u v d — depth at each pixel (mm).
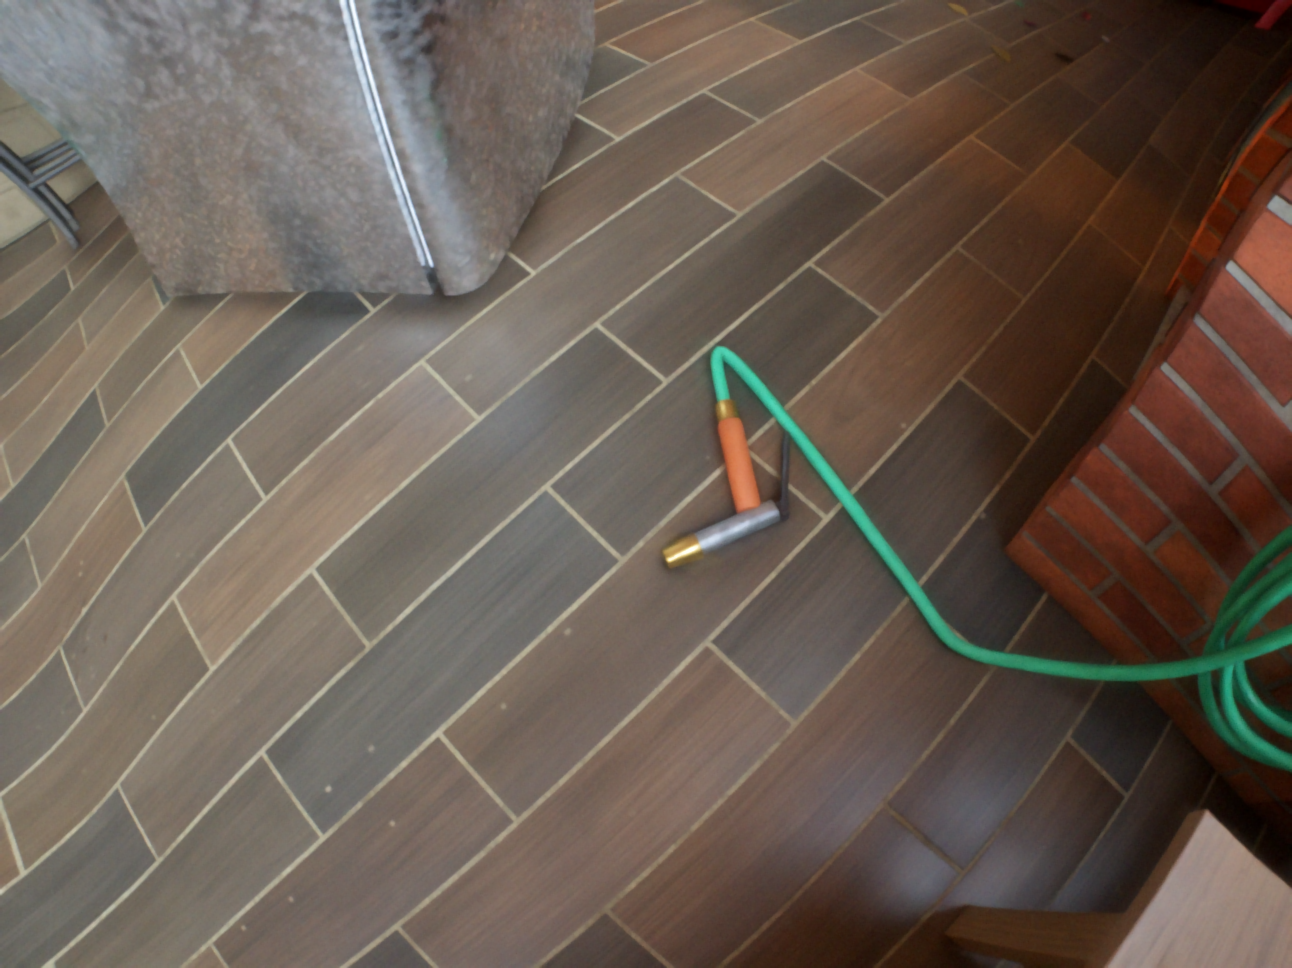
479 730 829
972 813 777
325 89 689
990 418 986
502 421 992
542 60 963
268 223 907
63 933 679
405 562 913
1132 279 1103
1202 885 353
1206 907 347
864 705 835
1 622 862
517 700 844
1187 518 602
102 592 891
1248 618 476
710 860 768
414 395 1013
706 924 737
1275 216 344
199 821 760
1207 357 477
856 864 760
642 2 1445
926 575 898
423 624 881
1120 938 351
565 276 1091
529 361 1030
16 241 1279
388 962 705
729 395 1003
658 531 927
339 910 729
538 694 847
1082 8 1609
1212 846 364
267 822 771
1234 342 441
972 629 868
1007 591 886
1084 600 825
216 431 999
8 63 626
